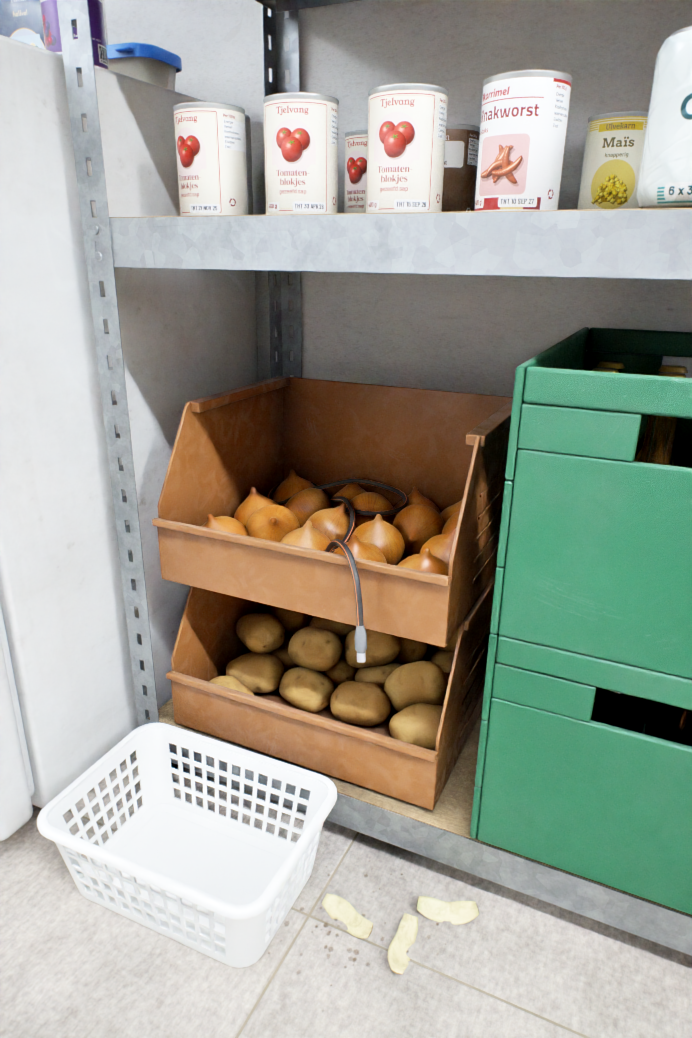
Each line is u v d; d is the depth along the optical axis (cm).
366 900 77.4
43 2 75.3
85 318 77.1
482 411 91.5
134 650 89.0
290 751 85.1
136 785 93.8
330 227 60.4
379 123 64.3
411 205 65.7
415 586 70.0
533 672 65.1
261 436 100.1
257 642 97.1
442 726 75.6
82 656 85.3
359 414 99.3
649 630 59.0
